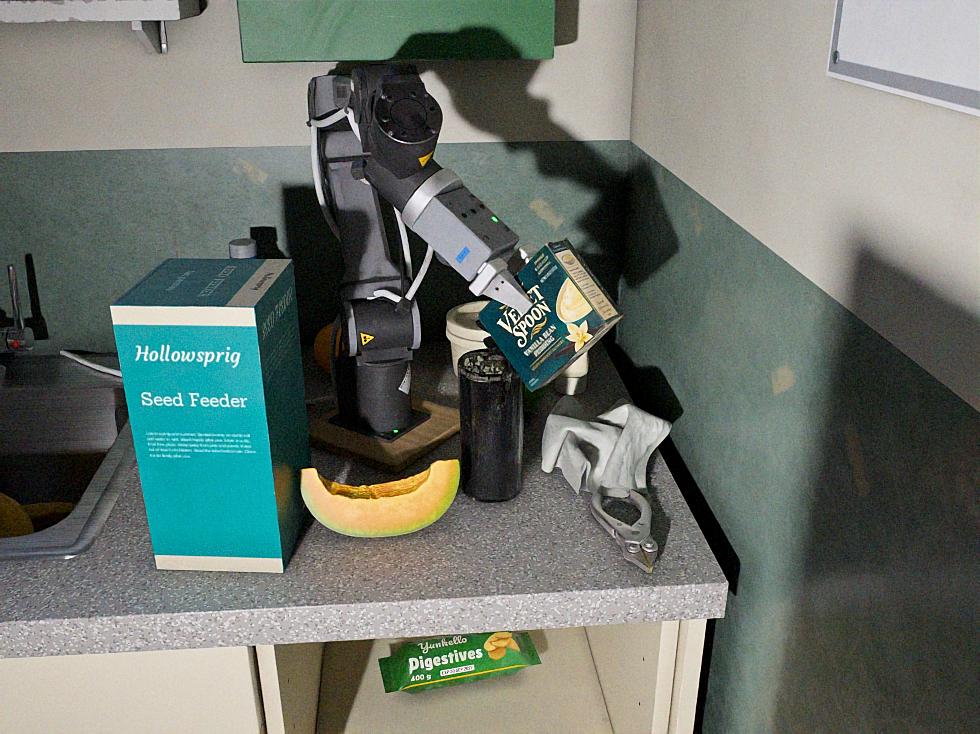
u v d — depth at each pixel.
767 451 0.802
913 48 0.537
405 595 0.810
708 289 0.947
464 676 1.221
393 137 0.752
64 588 0.818
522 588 0.819
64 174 1.214
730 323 0.884
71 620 0.780
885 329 0.592
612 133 1.256
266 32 1.025
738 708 0.898
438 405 1.130
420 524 0.889
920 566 0.559
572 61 1.213
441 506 0.891
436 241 0.807
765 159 0.781
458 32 1.043
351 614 0.803
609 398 1.177
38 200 1.224
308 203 1.258
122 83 1.175
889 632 0.599
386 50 1.044
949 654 0.530
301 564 0.852
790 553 0.759
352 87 0.860
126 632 0.790
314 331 1.333
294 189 1.249
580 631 1.349
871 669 0.625
